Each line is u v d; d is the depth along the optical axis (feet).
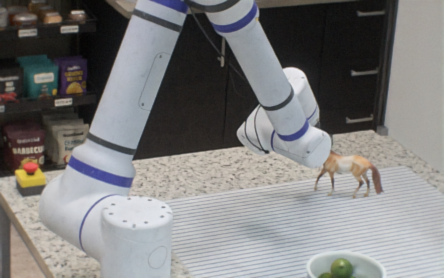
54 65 15.651
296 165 11.744
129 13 14.683
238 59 9.024
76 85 15.846
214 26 8.745
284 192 11.137
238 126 16.115
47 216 8.971
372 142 12.415
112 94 8.810
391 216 10.792
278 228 10.436
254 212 10.704
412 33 11.973
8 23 16.200
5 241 11.196
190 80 15.508
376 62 16.730
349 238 10.337
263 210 10.753
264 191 11.131
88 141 8.894
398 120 12.398
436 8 11.543
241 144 16.249
